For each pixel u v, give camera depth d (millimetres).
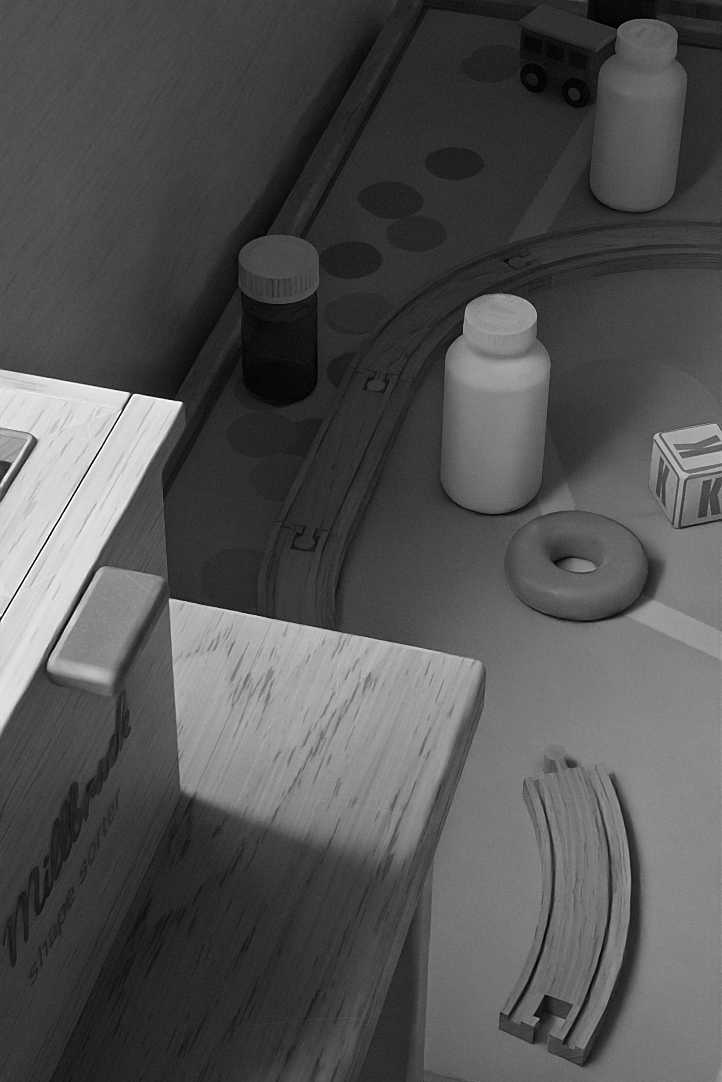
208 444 1307
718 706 1153
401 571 1227
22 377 583
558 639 1189
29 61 1071
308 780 676
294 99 1542
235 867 650
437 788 675
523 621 1199
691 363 1371
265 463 1295
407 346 1361
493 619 1199
